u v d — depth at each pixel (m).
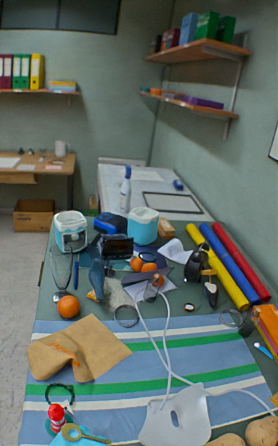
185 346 0.675
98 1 2.106
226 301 0.847
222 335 0.717
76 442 0.352
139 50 2.329
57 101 2.462
